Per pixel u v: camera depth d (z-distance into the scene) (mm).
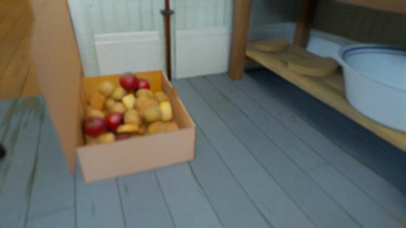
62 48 550
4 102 813
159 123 656
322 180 592
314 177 599
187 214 497
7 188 528
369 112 578
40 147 641
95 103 784
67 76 550
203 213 501
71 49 684
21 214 479
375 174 617
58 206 498
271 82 1047
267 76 1098
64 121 438
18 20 1696
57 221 471
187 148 603
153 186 552
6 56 1145
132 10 851
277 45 997
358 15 911
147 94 768
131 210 498
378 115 561
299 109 868
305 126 781
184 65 1017
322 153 675
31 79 962
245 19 923
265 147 685
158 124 652
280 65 879
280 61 914
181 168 602
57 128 372
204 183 566
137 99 706
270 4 1057
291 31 1154
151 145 560
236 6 918
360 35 918
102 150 521
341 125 796
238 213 504
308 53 1009
